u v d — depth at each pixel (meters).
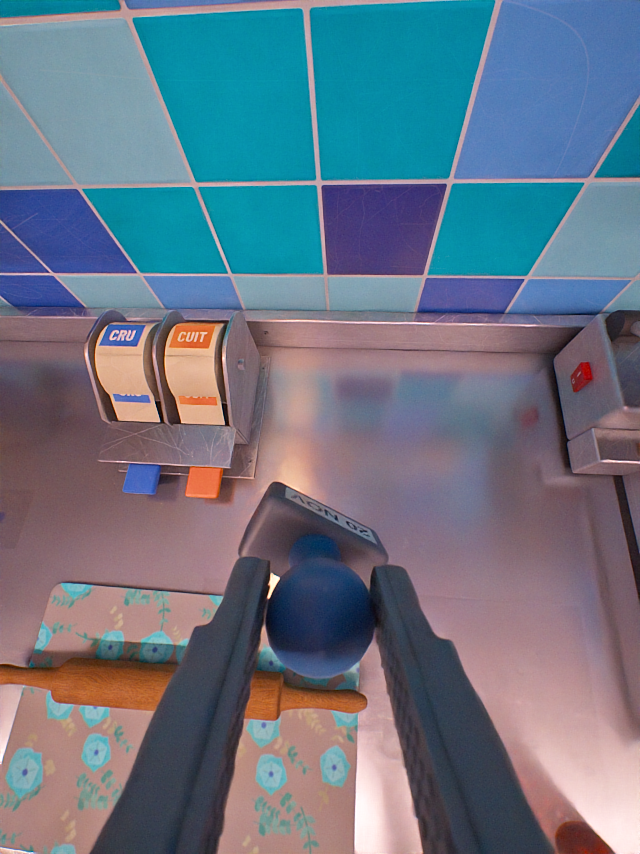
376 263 0.390
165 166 0.306
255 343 0.514
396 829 0.328
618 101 0.244
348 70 0.238
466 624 0.383
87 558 0.431
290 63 0.237
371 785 0.341
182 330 0.384
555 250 0.359
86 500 0.456
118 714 0.368
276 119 0.268
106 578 0.421
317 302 0.455
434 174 0.298
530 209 0.320
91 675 0.351
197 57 0.237
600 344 0.381
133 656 0.386
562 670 0.363
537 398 0.468
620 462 0.376
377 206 0.328
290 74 0.243
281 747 0.350
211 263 0.406
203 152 0.294
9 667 0.369
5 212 0.360
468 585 0.396
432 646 0.087
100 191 0.332
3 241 0.395
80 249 0.399
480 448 0.449
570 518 0.414
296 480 0.449
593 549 0.401
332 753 0.346
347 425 0.470
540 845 0.051
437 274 0.398
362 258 0.385
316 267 0.401
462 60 0.230
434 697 0.073
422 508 0.428
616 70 0.229
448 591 0.395
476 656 0.372
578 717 0.349
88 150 0.298
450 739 0.065
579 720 0.348
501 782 0.059
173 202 0.338
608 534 0.405
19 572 0.430
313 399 0.487
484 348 0.488
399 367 0.496
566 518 0.414
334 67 0.238
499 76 0.236
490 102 0.249
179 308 0.484
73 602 0.409
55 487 0.465
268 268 0.407
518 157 0.281
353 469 0.449
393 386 0.486
